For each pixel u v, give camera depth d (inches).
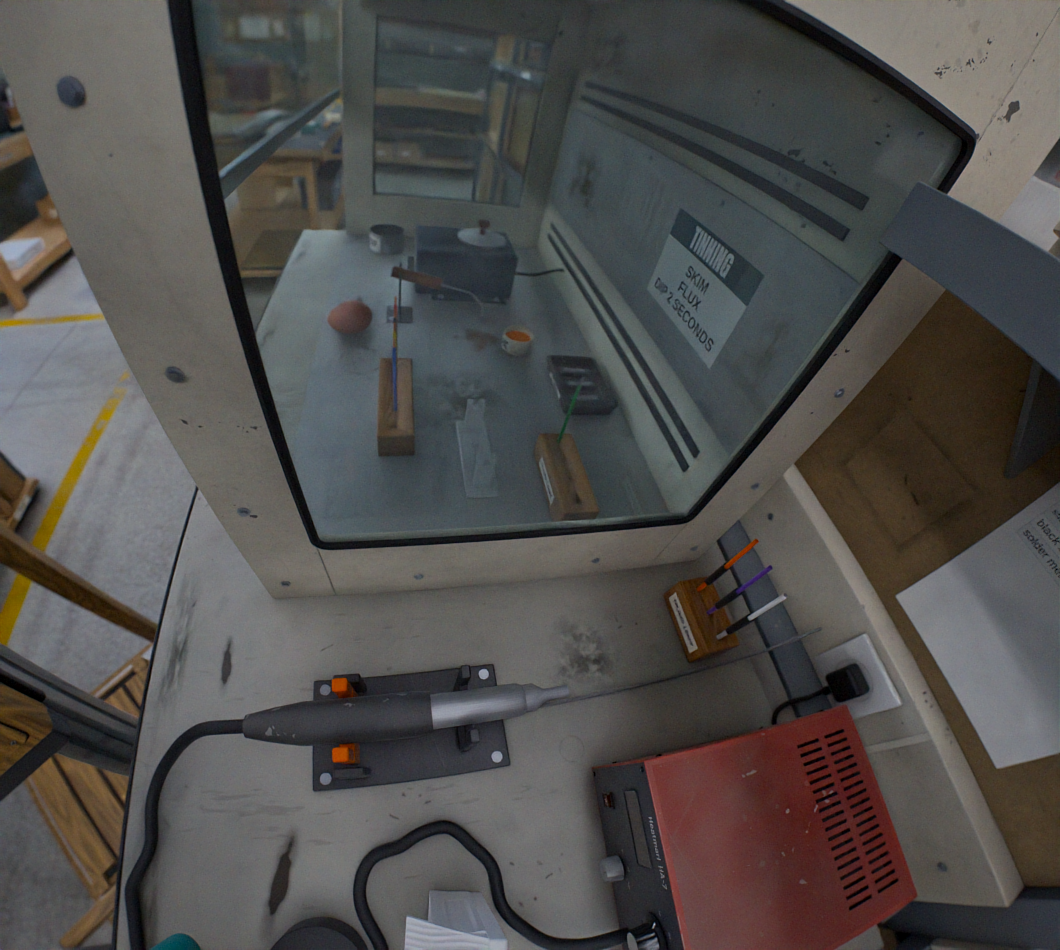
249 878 10.12
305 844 11.20
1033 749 9.61
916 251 6.13
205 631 14.90
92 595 23.66
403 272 28.38
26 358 65.25
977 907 9.39
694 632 17.50
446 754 13.84
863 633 15.90
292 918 9.68
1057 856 7.96
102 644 40.09
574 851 12.47
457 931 7.47
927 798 12.01
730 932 7.95
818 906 8.38
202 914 9.08
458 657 16.49
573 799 13.65
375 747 13.53
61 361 66.63
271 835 11.12
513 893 11.35
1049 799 8.74
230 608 15.74
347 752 10.58
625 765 11.81
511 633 17.55
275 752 12.83
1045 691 9.63
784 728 11.85
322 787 12.30
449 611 17.70
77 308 77.69
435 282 29.42
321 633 15.99
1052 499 10.02
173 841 10.18
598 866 12.22
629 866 10.77
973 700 11.95
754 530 22.69
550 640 17.64
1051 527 10.03
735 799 10.29
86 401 61.91
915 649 14.58
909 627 14.95
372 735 11.09
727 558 22.08
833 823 9.94
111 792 23.68
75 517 48.79
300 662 15.07
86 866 19.95
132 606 43.86
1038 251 4.26
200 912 9.10
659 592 20.09
